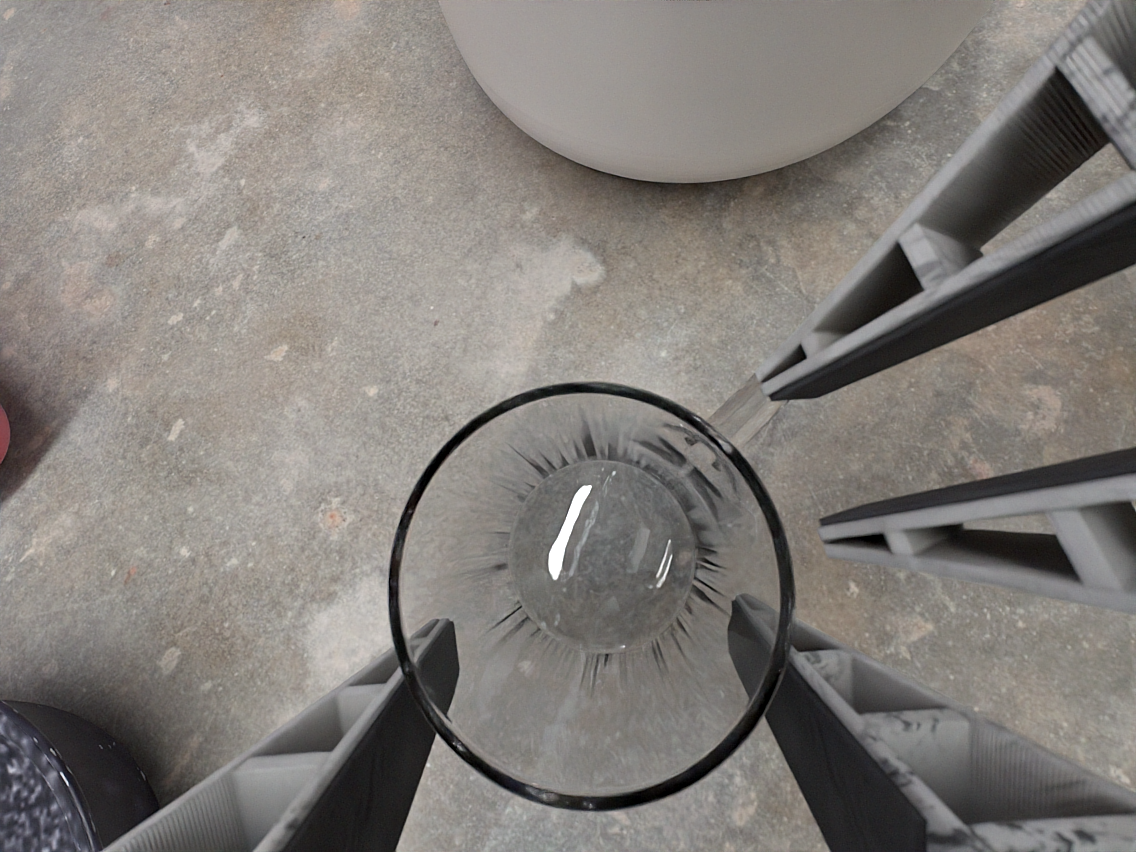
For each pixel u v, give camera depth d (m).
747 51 0.100
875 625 0.132
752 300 0.160
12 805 0.146
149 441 0.174
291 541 0.158
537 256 0.174
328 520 0.158
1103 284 0.147
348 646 0.148
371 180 0.192
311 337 0.177
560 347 0.164
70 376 0.186
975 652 0.127
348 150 0.197
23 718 0.112
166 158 0.208
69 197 0.209
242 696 0.148
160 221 0.200
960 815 0.051
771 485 0.144
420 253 0.180
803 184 0.168
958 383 0.145
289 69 0.213
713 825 0.125
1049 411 0.140
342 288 0.180
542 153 0.185
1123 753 0.119
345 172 0.194
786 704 0.065
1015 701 0.124
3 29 0.245
